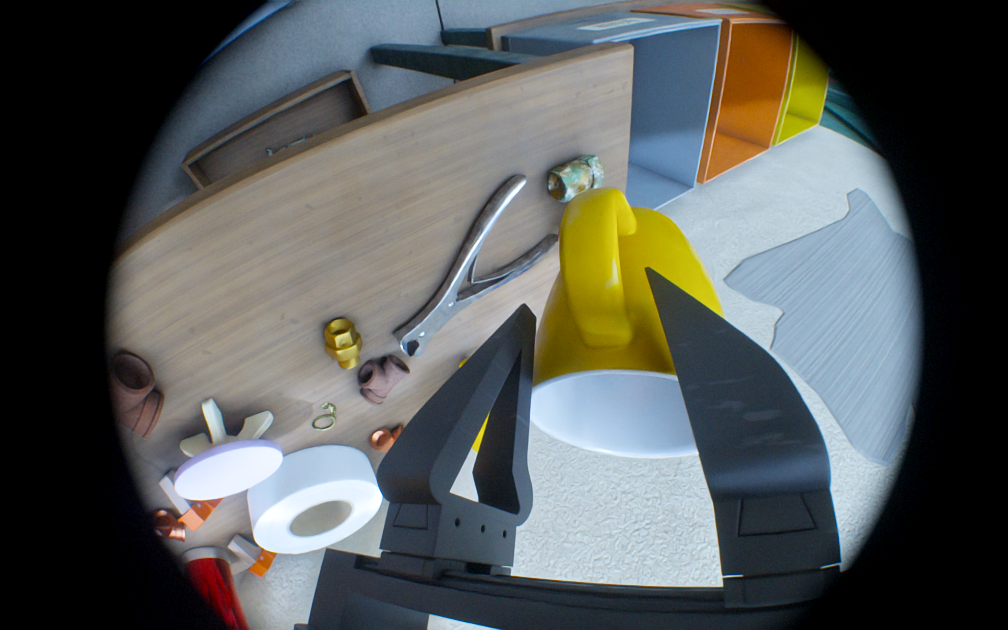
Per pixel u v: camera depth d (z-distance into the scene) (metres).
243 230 0.240
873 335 0.595
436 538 0.082
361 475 0.416
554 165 0.361
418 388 0.449
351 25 0.764
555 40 0.592
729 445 0.055
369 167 0.266
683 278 0.135
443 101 0.268
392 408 0.444
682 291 0.095
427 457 0.088
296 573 0.484
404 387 0.434
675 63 0.763
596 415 0.187
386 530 0.090
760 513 0.053
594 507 0.498
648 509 0.485
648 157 0.989
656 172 0.994
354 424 0.423
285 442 0.378
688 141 0.853
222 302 0.259
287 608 0.450
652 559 0.443
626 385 0.196
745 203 0.920
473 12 0.890
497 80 0.281
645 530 0.468
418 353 0.380
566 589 0.066
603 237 0.096
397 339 0.363
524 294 0.455
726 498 0.057
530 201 0.372
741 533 0.053
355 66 0.828
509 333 0.124
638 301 0.126
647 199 0.907
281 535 0.385
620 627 0.056
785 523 0.051
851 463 0.466
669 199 0.894
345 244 0.292
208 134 0.730
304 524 0.427
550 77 0.300
